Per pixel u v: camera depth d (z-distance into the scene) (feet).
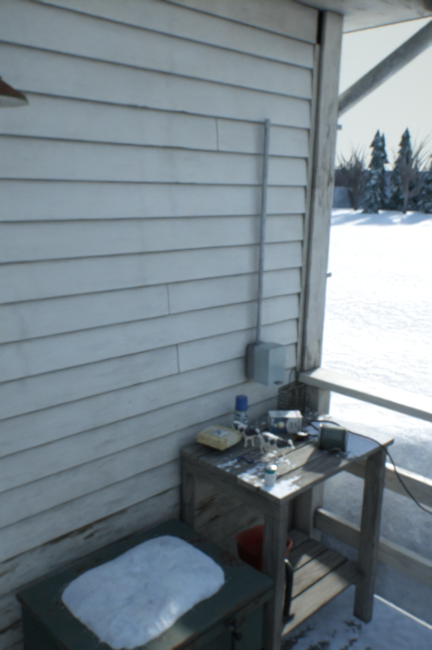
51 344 5.465
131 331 6.077
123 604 5.042
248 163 6.805
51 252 5.274
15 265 5.096
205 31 6.017
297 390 8.264
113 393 6.079
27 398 5.385
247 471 6.302
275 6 6.612
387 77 7.290
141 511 6.642
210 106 6.240
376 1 6.784
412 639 7.489
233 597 5.318
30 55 4.853
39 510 5.683
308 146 7.473
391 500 8.450
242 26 6.366
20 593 5.313
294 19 6.858
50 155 5.115
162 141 5.889
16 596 5.297
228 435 6.658
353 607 8.018
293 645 7.340
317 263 7.930
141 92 5.627
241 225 6.915
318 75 7.334
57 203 5.233
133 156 5.705
